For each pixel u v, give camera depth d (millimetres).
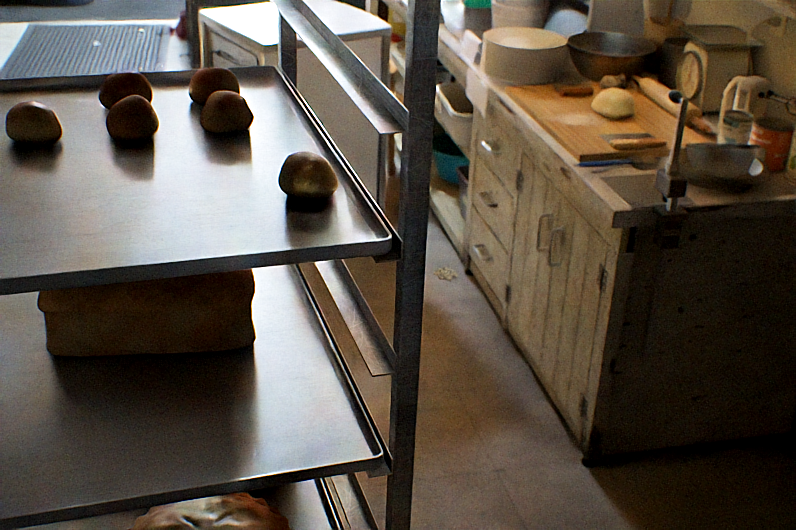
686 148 2696
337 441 1213
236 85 1426
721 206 2490
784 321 2733
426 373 3193
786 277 2664
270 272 1582
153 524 1393
